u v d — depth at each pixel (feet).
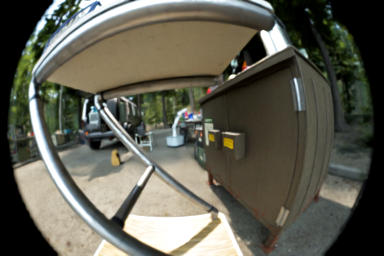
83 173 4.513
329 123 1.093
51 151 0.354
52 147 0.380
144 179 1.235
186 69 1.450
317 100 0.818
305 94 0.739
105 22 0.304
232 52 1.025
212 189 3.766
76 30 0.267
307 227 0.844
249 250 1.105
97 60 0.756
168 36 0.732
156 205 2.986
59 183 0.310
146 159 1.702
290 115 0.978
